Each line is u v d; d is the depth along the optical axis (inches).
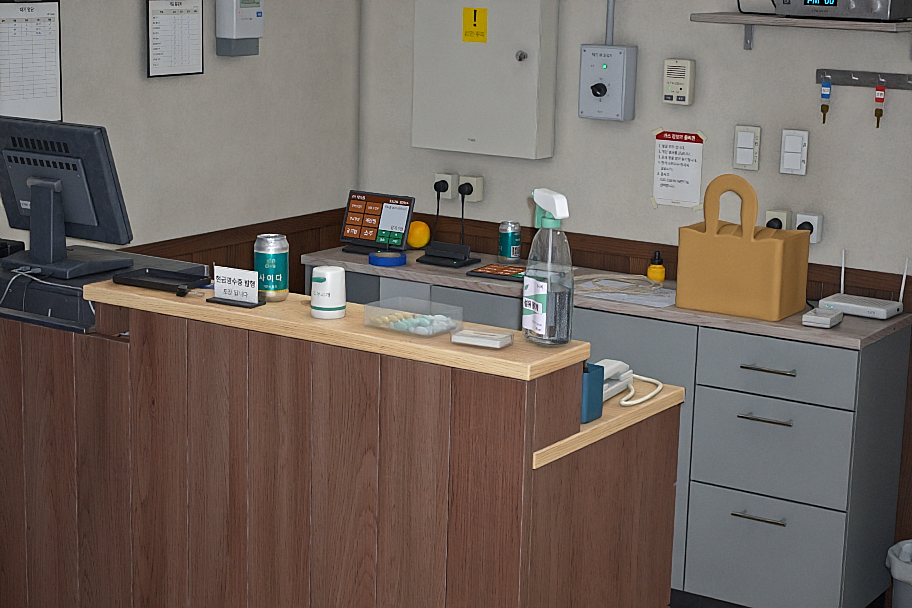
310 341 123.07
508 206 208.48
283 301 130.53
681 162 194.89
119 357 133.73
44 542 141.81
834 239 186.40
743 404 178.04
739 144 189.95
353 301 215.92
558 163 203.74
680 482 183.53
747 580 180.96
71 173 147.95
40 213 150.13
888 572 187.64
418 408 118.66
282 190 207.71
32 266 150.35
